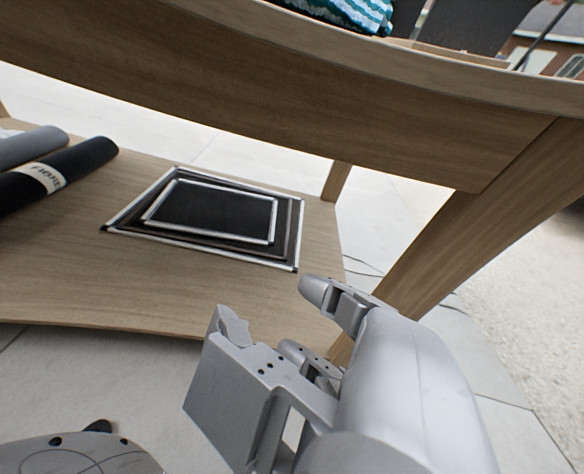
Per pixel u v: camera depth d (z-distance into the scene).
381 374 0.078
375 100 0.239
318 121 0.253
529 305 1.341
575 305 1.432
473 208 0.308
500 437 0.837
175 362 0.750
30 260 0.655
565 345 1.196
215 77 0.236
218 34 0.217
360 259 1.292
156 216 0.825
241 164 1.780
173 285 0.675
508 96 0.191
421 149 0.266
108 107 1.931
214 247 0.800
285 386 0.087
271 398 0.087
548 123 0.248
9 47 0.241
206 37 0.219
